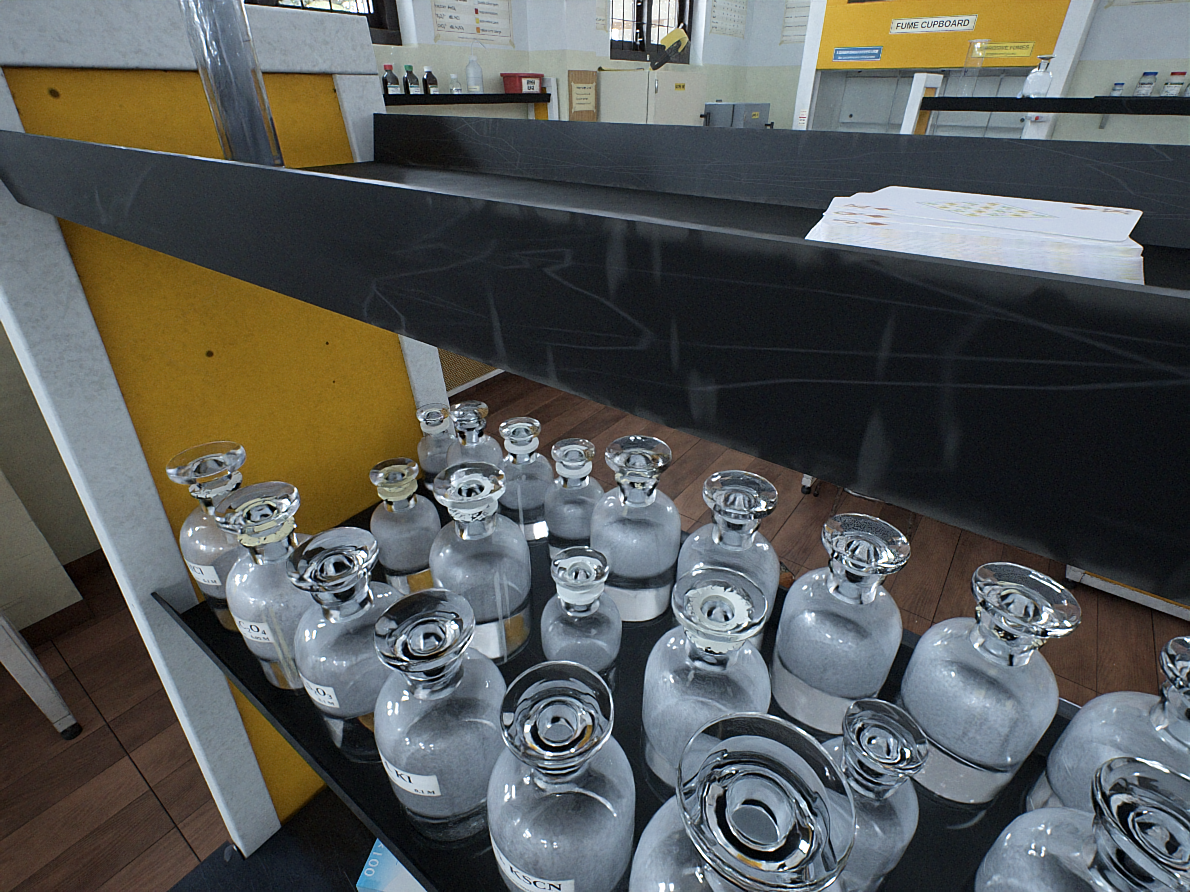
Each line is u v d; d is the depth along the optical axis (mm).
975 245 178
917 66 3557
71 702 1702
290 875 628
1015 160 260
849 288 80
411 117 472
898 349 81
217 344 464
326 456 575
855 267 78
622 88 3087
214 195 181
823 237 193
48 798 1472
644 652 465
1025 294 68
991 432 80
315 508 583
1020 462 80
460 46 2682
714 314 96
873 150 291
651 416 120
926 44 3489
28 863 1348
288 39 431
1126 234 177
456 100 2541
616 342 113
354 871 632
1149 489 72
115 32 356
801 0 4428
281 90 444
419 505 522
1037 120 3317
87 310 387
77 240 378
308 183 145
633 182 370
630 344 111
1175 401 65
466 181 398
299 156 469
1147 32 3478
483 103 2660
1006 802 368
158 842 1387
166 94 391
